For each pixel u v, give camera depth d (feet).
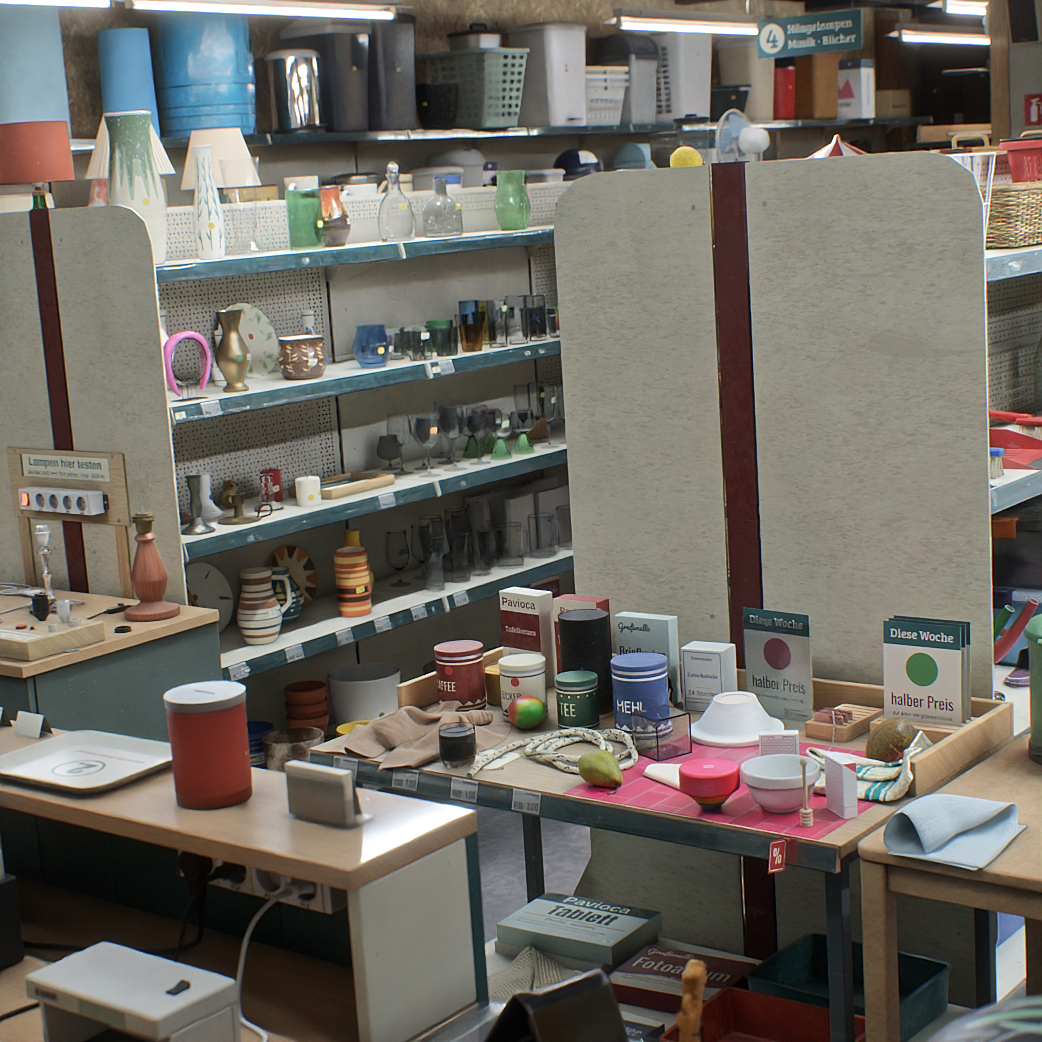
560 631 12.140
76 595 16.299
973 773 10.491
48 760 7.547
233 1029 6.156
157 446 15.709
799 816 10.067
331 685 18.449
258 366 17.853
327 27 30.022
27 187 27.123
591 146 37.796
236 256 17.182
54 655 14.136
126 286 15.590
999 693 12.358
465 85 33.193
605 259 12.620
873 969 9.596
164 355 15.859
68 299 16.070
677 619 12.785
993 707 11.265
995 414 14.029
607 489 12.950
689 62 37.937
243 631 17.029
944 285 11.172
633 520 12.862
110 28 28.501
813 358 11.794
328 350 18.809
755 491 12.227
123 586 16.275
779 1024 11.276
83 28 28.105
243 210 18.151
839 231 11.528
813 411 11.861
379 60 31.096
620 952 12.485
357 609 17.873
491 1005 6.749
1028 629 10.542
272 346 18.028
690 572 12.651
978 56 48.462
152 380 15.601
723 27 34.828
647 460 12.703
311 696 17.990
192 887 7.278
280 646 16.927
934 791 10.443
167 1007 5.962
